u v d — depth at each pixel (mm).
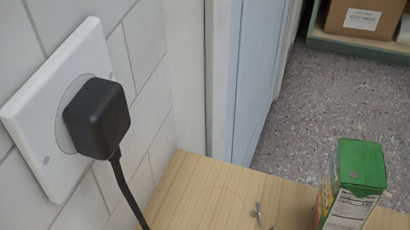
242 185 446
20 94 190
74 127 216
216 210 426
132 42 298
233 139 957
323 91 1818
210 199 435
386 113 1720
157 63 355
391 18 1778
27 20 189
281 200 432
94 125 211
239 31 717
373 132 1653
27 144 199
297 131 1666
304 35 2094
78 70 224
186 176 455
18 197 217
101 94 220
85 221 300
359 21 1831
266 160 1572
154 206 431
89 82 227
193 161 469
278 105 1767
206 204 431
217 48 523
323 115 1721
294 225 413
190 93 507
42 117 204
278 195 436
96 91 222
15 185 212
